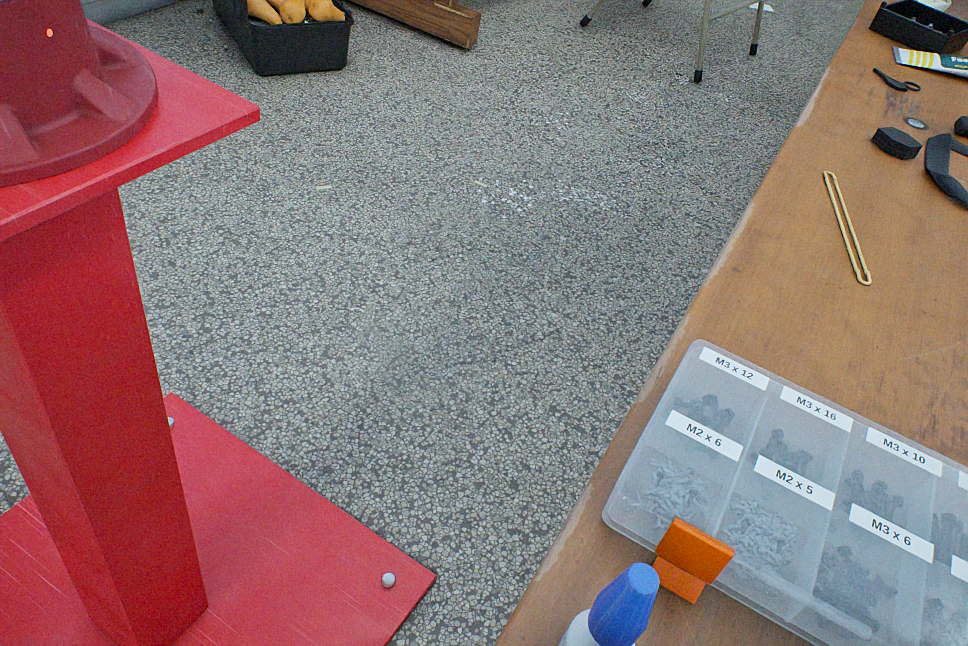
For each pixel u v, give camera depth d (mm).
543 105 2176
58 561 980
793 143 631
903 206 581
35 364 529
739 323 444
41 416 566
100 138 424
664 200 1903
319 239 1567
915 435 399
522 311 1506
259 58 1985
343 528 1081
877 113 706
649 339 1506
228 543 1036
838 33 3069
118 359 600
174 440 1142
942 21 895
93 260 529
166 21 2177
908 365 441
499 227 1702
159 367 1255
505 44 2448
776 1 3245
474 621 1025
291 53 2014
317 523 1080
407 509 1135
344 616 988
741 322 445
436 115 2031
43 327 519
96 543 695
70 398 575
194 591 913
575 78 2345
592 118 2167
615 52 2548
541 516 1164
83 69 437
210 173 1674
